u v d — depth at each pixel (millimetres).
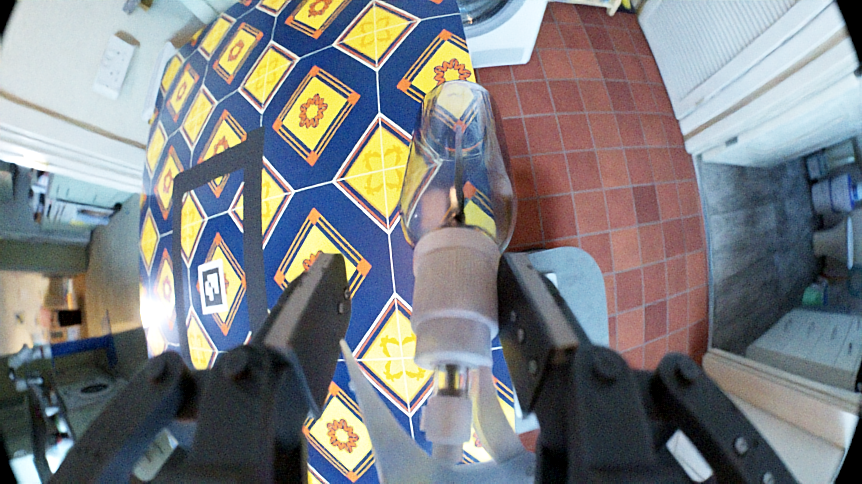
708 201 832
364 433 261
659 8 728
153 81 398
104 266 1478
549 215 954
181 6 466
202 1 421
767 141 462
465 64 270
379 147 277
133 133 394
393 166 273
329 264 67
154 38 398
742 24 310
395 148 274
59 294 1983
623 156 919
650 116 903
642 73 915
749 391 445
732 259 785
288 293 62
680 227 858
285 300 60
